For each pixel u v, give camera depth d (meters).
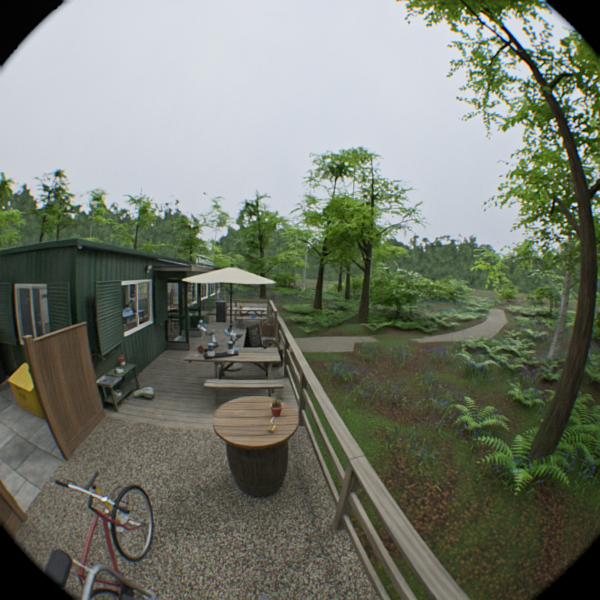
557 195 1.941
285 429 1.694
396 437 2.638
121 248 3.224
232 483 1.793
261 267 18.976
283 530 1.277
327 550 1.063
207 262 6.510
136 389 3.268
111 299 2.870
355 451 1.307
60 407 1.367
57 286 1.882
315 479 1.964
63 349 1.625
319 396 2.108
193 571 0.667
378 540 0.776
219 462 2.078
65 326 1.942
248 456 1.562
